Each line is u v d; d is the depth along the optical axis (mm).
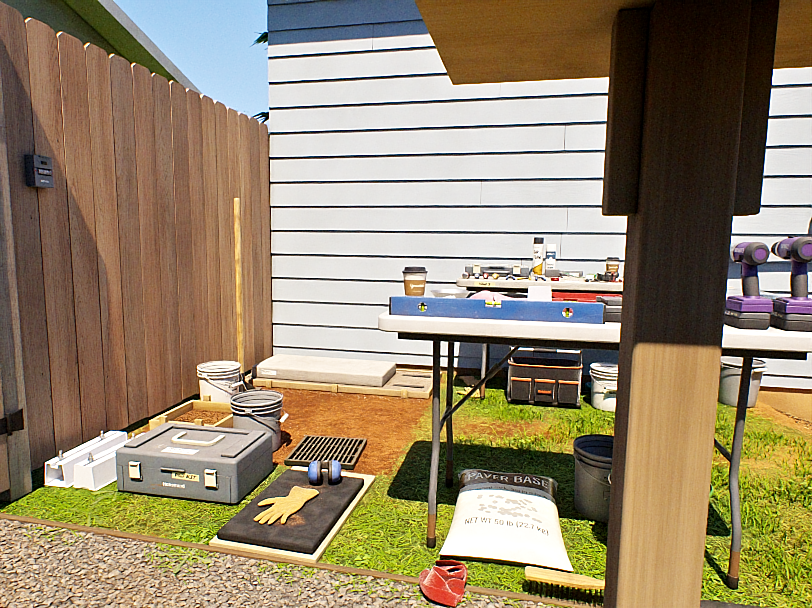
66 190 2255
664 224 317
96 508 1928
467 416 2995
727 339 1383
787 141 3288
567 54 399
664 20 304
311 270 4056
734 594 1501
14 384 1956
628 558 344
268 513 1795
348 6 3772
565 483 2176
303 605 1433
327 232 4001
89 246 2386
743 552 1694
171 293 2959
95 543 1718
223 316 3486
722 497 2072
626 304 354
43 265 2161
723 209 309
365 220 3922
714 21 299
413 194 3824
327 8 3805
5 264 1905
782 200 3330
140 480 2021
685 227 314
